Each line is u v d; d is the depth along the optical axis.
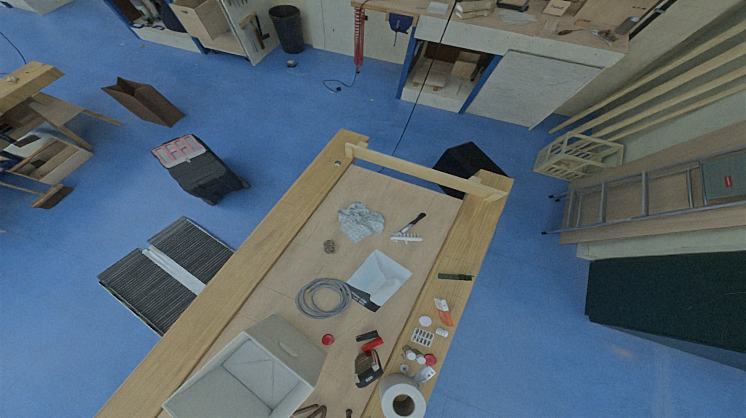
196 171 1.641
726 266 1.114
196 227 1.854
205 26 2.092
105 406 0.896
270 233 1.195
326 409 0.902
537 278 1.742
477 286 1.712
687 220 1.191
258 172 2.097
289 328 1.009
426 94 2.336
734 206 1.062
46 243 1.799
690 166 1.300
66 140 2.215
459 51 2.381
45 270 1.715
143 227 1.864
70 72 2.612
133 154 2.159
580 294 1.699
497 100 2.148
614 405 1.430
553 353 1.541
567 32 1.558
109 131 2.268
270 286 1.115
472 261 1.150
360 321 1.057
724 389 1.472
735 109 1.318
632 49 1.758
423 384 0.939
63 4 3.170
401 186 1.356
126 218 1.894
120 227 1.862
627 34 1.595
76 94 2.470
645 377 1.493
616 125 1.851
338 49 2.781
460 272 1.127
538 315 1.636
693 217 1.176
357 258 1.177
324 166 1.372
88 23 3.004
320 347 1.013
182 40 2.672
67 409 1.385
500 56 1.784
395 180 1.373
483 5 1.610
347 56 2.801
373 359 0.867
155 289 1.654
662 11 1.511
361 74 2.669
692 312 1.145
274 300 1.089
